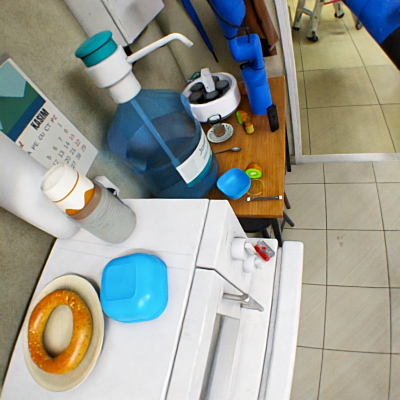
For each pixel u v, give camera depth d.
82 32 0.625
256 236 1.498
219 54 1.090
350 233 1.299
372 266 1.162
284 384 0.418
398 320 0.977
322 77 2.079
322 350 1.041
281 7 0.830
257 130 0.950
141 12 0.681
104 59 0.486
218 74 1.063
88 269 0.397
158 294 0.306
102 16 0.585
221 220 0.364
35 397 0.293
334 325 1.084
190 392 0.252
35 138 0.521
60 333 0.338
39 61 0.513
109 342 0.313
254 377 0.441
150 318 0.306
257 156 0.880
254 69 0.813
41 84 0.527
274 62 1.067
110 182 0.714
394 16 0.219
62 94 0.588
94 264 0.398
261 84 0.868
